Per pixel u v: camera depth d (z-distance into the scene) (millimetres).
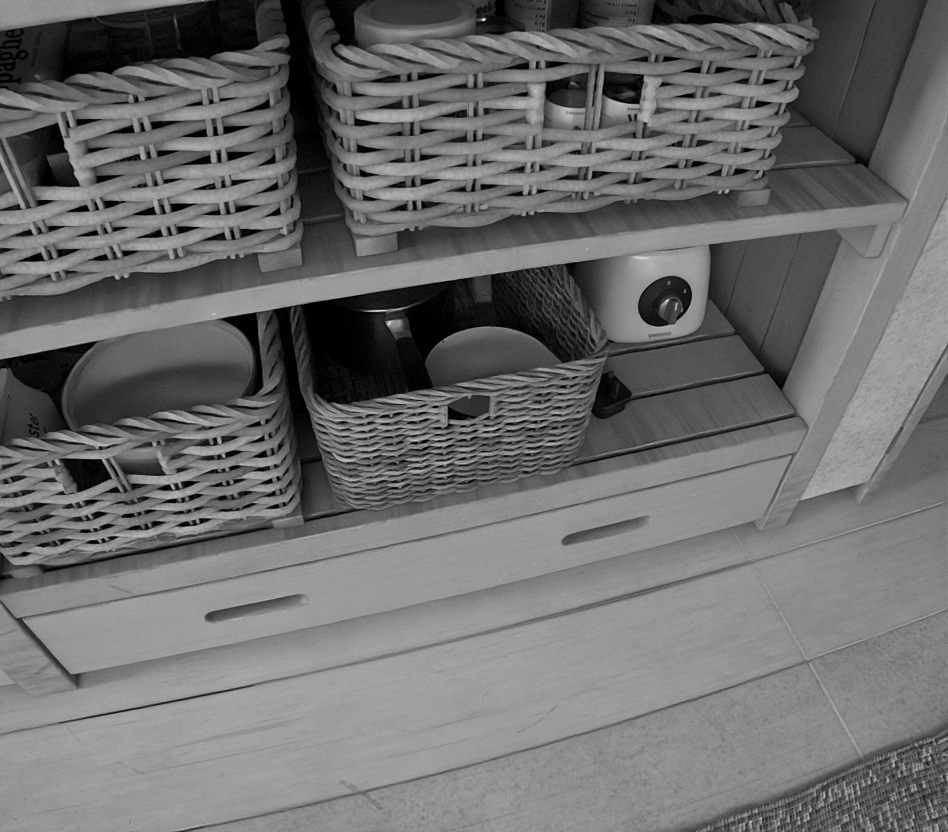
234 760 801
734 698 866
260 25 475
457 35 485
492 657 902
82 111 427
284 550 763
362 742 823
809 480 977
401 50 453
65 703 833
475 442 742
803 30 514
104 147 445
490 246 575
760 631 929
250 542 751
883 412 909
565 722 846
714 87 540
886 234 690
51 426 687
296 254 544
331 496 795
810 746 823
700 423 880
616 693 871
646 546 972
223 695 854
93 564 724
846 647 913
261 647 900
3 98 398
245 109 454
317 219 603
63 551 690
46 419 680
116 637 797
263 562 768
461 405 873
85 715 825
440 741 827
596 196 585
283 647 901
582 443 825
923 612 945
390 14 494
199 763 796
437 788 790
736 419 886
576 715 852
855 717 846
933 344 835
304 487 802
